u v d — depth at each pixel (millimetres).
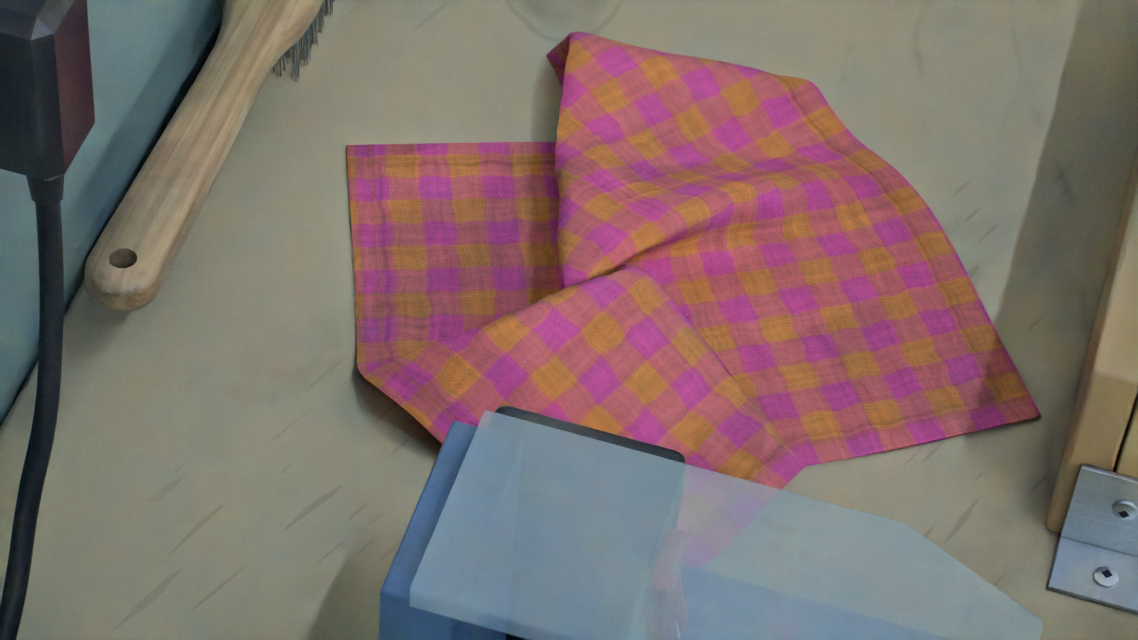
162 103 1014
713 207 967
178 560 888
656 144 1002
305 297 963
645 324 934
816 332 964
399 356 944
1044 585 902
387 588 685
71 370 936
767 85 1023
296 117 1018
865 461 931
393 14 1056
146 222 926
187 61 1029
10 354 926
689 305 968
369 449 921
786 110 1023
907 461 932
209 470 912
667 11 1067
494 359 920
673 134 1007
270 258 973
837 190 1000
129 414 925
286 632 873
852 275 981
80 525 895
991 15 1076
